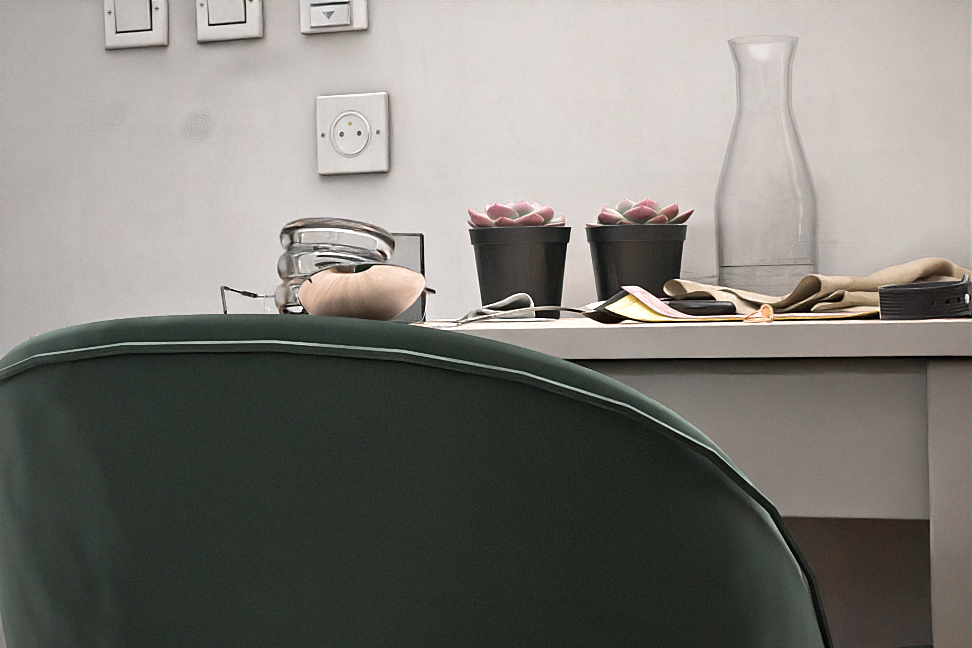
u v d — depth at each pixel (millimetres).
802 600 1300
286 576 1212
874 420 1465
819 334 1443
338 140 2493
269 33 2537
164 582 1244
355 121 2484
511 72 2419
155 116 2599
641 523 1204
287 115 2530
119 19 2604
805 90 2288
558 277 2221
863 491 1469
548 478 1185
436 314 2460
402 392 1178
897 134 2251
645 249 2205
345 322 1186
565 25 2393
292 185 2529
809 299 2017
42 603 1310
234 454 1208
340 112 2492
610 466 1194
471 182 2440
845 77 2271
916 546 2251
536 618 1197
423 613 1197
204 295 2577
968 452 1425
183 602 1241
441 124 2453
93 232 2636
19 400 1288
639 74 2360
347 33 2497
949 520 1431
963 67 2223
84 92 2638
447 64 2449
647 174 2358
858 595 2275
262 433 1200
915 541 2251
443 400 1177
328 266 1689
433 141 2457
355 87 2495
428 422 1179
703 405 1517
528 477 1184
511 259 2199
